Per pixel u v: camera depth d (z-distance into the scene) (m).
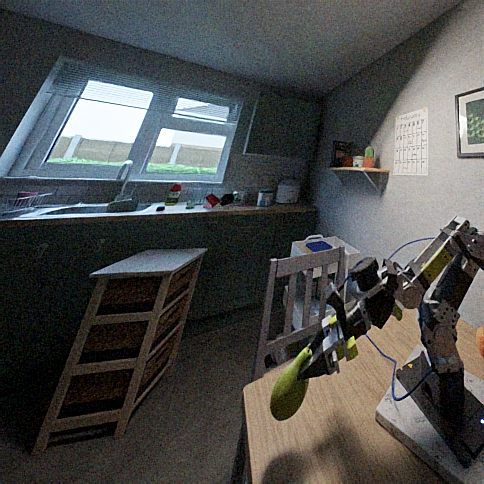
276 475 0.358
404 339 0.677
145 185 1.829
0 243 1.097
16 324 1.085
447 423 0.427
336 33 1.585
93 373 0.980
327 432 0.422
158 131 2.055
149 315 1.058
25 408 1.027
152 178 1.961
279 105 2.362
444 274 0.577
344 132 2.105
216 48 1.891
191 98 2.171
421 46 1.436
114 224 1.334
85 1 1.422
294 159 2.653
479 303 0.810
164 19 1.551
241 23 1.541
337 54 1.865
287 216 1.976
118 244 1.329
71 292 1.196
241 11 1.423
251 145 2.113
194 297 1.502
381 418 0.443
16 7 1.523
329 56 1.905
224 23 1.553
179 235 1.510
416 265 0.552
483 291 0.808
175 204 1.801
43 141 1.641
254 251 1.769
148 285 1.102
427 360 0.499
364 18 1.416
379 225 1.373
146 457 0.884
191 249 1.400
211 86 2.254
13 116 1.494
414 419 0.439
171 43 1.857
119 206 1.445
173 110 2.151
